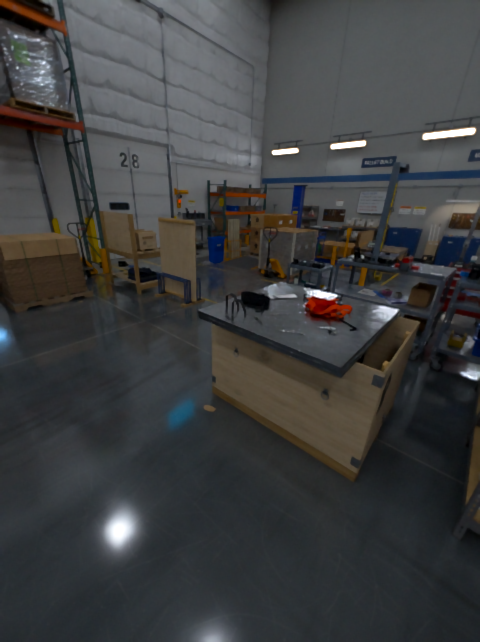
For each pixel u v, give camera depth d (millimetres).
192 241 4607
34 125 5938
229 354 2399
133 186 8293
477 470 1806
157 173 8752
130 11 7053
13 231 6504
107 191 7788
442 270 3199
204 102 9307
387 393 1928
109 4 6691
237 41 9636
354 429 1783
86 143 5852
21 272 4391
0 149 5979
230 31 9315
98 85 6944
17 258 4293
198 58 8728
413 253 9228
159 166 8741
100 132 7273
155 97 8045
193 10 8192
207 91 9251
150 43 7589
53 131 6181
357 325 1989
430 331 3526
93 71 6766
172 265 5144
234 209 10564
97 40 6668
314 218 11166
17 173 6281
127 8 7004
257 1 9777
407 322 2308
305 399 1980
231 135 10504
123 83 7315
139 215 8689
